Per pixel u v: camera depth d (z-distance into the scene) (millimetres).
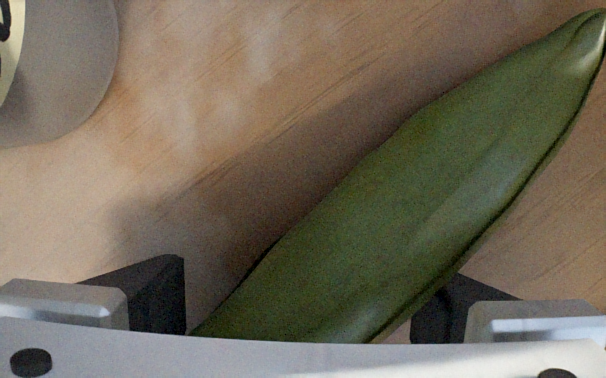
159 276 121
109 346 72
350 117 139
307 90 138
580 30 113
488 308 90
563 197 138
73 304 85
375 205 111
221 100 141
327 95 138
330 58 137
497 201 109
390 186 111
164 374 65
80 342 72
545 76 109
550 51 111
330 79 138
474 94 113
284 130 141
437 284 113
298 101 139
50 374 62
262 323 113
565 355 72
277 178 143
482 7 131
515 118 108
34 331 73
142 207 147
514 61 113
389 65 136
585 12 116
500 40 132
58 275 153
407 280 110
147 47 139
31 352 63
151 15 138
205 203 146
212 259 148
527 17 131
